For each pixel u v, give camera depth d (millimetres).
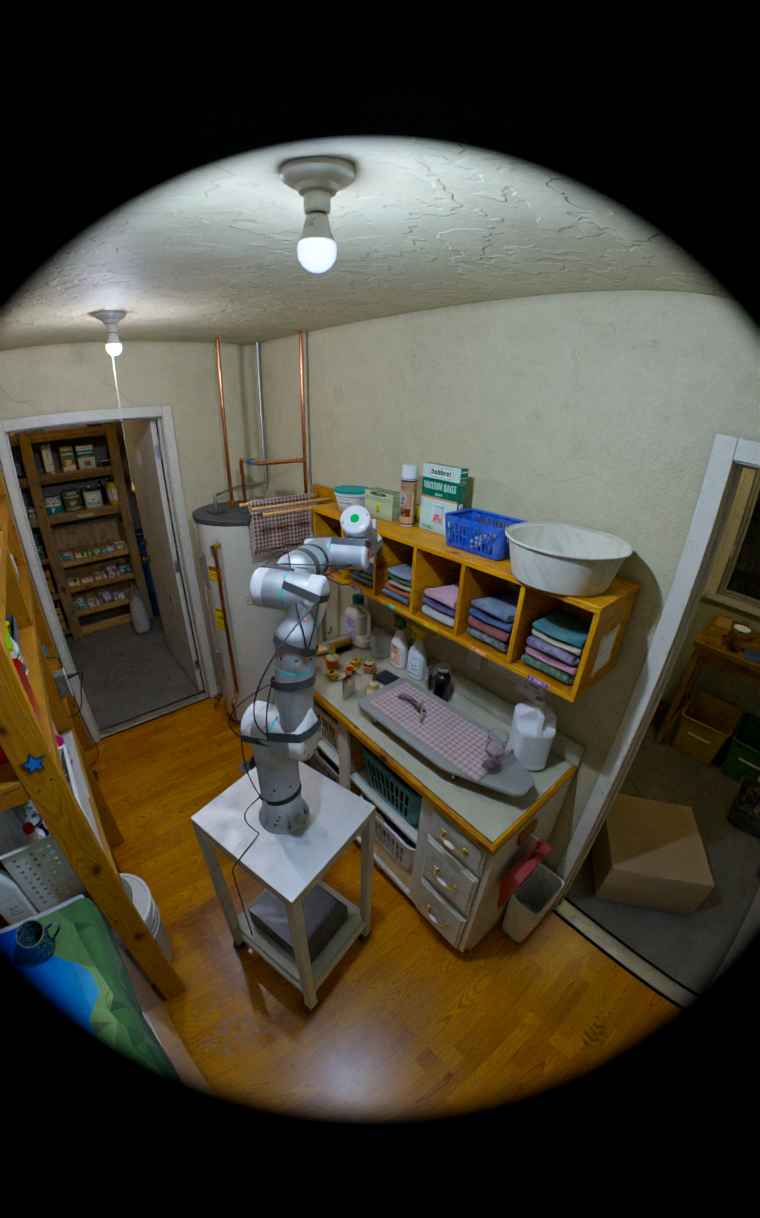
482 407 1482
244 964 1700
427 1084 1310
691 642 3120
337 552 1344
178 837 2247
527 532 1341
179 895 1957
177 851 2171
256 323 1825
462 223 718
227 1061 1351
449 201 624
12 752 856
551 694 1613
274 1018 1517
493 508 1576
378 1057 1405
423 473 1624
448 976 1683
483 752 1536
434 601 1632
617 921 1863
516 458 1443
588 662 1176
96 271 893
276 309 1544
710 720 3018
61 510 3633
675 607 1170
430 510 1648
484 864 1389
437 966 1721
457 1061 1386
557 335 1200
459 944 1682
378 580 1805
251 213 676
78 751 1671
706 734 2702
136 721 3061
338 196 619
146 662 3763
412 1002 1591
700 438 1004
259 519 2218
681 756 2844
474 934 1675
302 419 2268
